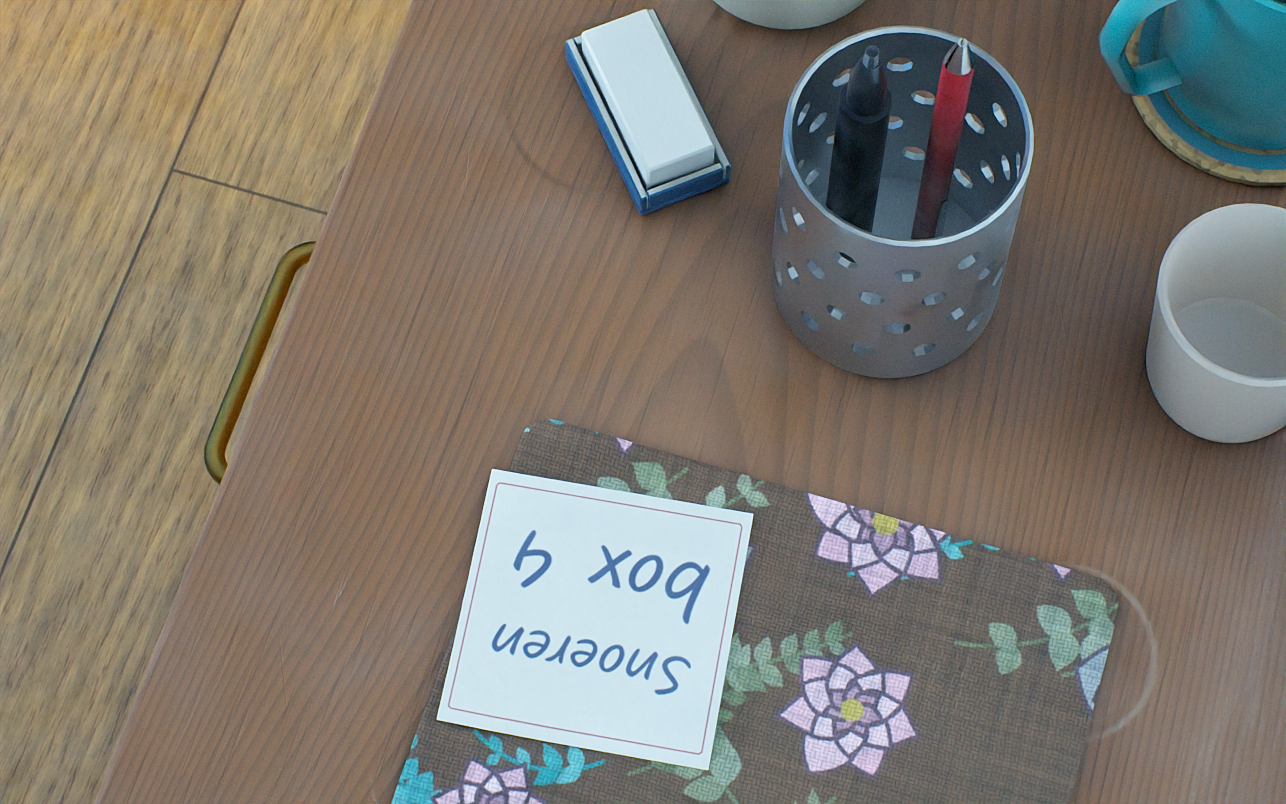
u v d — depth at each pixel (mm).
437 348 1023
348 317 1028
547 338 1024
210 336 1847
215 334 1848
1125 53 1067
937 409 1012
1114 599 980
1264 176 1043
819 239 947
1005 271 1034
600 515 993
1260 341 1016
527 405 1014
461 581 987
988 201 1015
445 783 955
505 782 955
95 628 1767
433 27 1077
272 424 1011
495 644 974
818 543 989
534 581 984
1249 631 978
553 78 1068
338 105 1916
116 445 1817
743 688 968
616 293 1031
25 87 1922
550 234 1041
